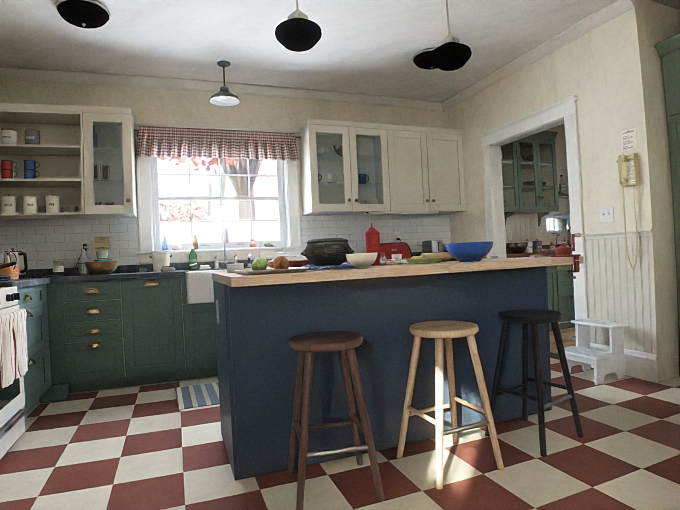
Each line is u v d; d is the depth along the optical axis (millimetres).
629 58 3039
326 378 2088
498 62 4084
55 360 3241
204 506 1719
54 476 1986
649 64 3004
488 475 1865
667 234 3018
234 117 4355
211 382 3563
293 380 2031
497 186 4512
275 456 1992
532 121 3917
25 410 2372
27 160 3456
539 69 3829
